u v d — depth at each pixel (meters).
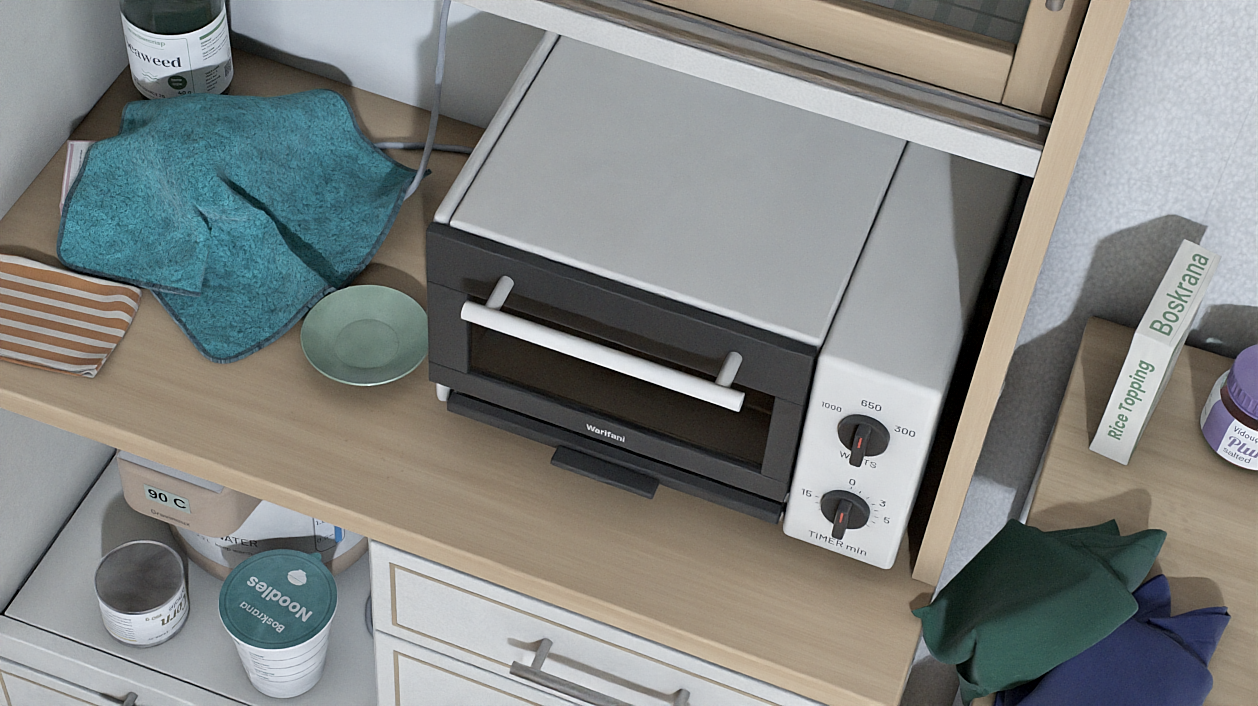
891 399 1.299
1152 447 1.541
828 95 1.155
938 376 1.291
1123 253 1.582
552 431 1.469
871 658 1.407
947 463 1.346
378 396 1.527
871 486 1.370
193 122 1.579
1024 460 1.796
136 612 1.772
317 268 1.599
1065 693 1.360
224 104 1.597
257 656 1.722
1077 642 1.374
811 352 1.301
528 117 1.419
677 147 1.409
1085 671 1.374
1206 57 1.427
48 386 1.515
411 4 1.644
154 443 1.489
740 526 1.471
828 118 1.436
